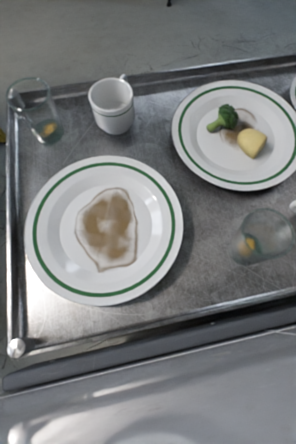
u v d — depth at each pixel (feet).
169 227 1.355
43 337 1.234
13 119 1.654
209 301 1.306
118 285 1.249
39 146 1.608
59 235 1.369
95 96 1.538
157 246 1.327
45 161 1.572
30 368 1.109
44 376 1.064
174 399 0.538
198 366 0.783
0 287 4.005
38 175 1.537
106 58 5.754
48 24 6.103
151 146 1.624
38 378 1.061
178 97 1.767
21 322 1.252
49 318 1.264
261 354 0.756
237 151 1.600
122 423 0.472
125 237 1.371
